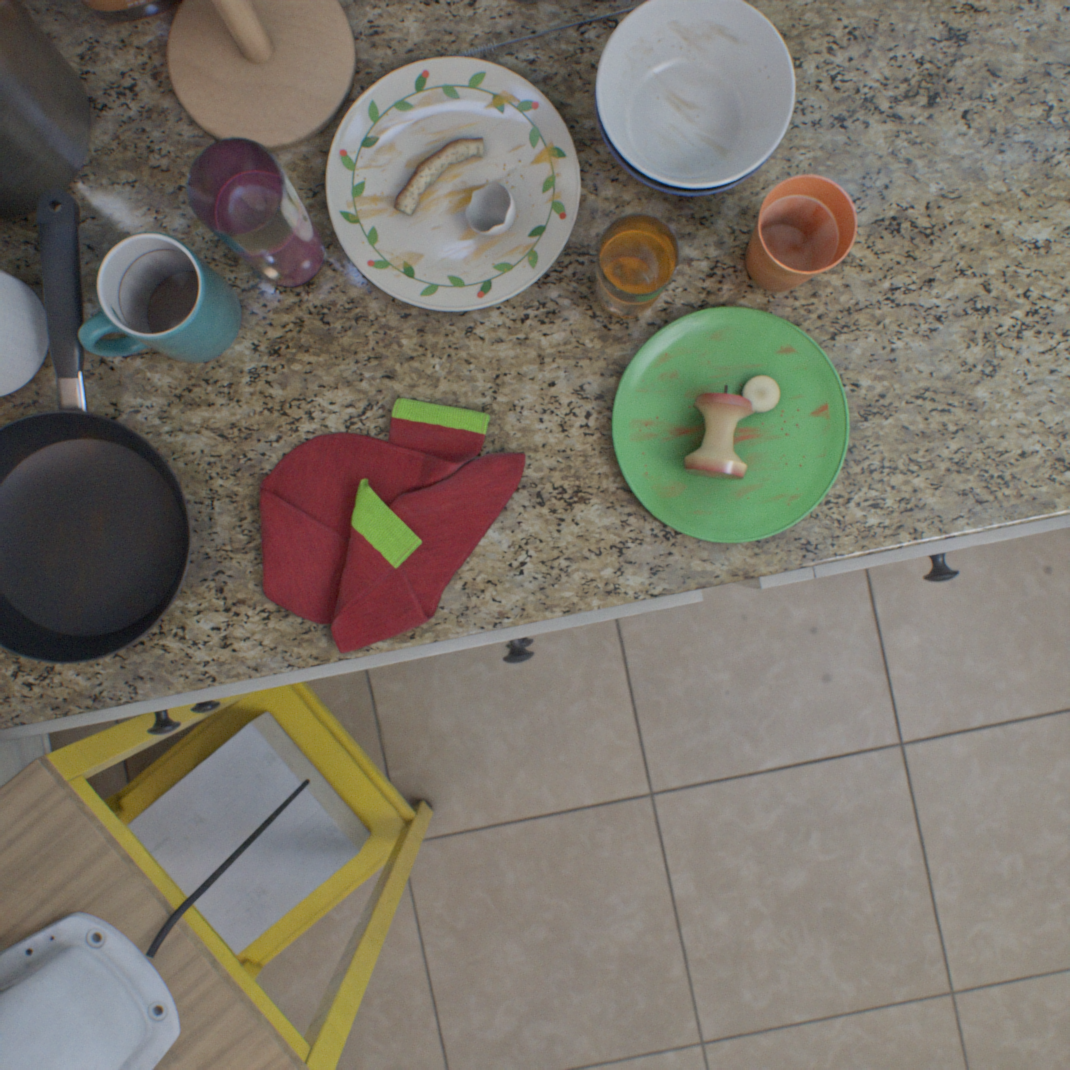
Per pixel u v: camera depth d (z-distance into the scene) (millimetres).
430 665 1722
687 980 1722
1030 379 808
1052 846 1722
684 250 808
